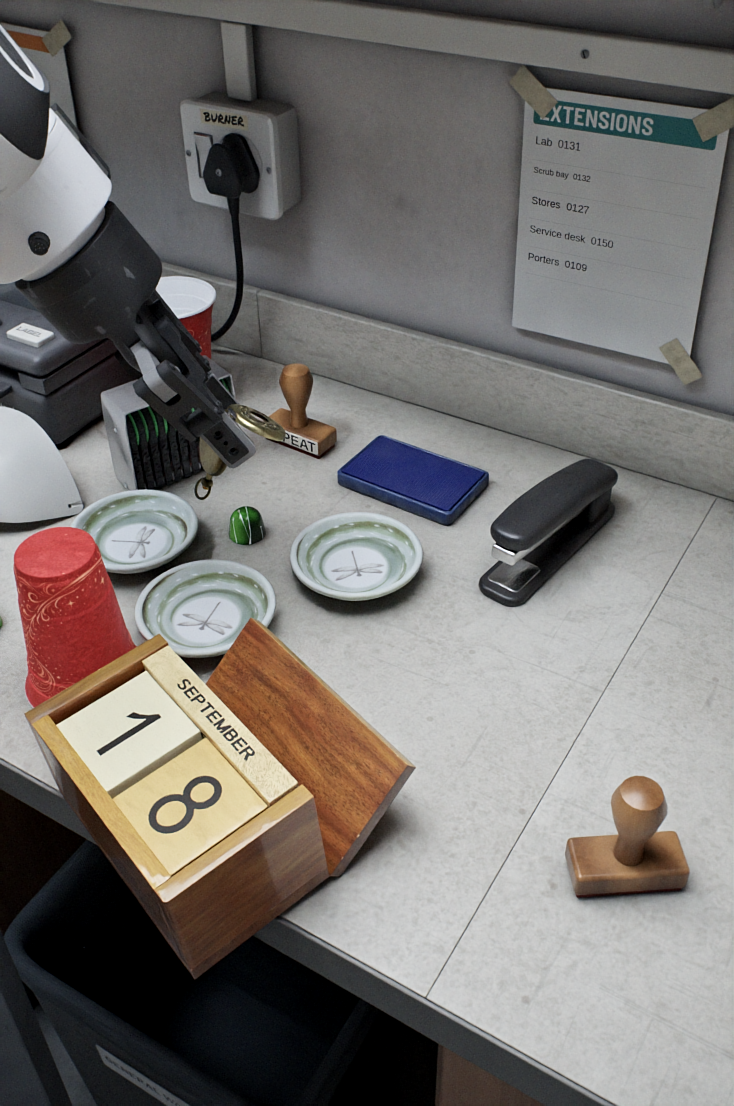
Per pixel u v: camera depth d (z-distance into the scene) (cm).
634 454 88.1
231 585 76.9
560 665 71.8
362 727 60.4
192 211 101.4
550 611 76.0
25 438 84.6
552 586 78.0
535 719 68.2
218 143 87.4
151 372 61.5
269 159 88.5
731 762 65.2
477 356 91.1
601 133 75.9
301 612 76.3
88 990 126.4
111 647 67.4
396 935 56.6
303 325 99.6
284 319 100.4
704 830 61.4
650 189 76.2
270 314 101.0
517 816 62.4
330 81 86.1
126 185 104.1
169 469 87.4
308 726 62.4
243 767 55.4
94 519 82.6
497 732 67.4
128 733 58.3
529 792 63.7
